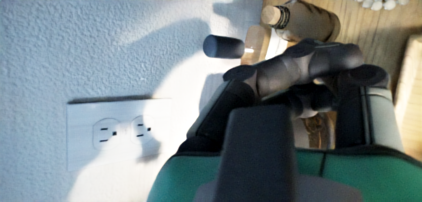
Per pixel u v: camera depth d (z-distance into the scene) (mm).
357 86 112
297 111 141
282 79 128
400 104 217
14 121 217
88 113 249
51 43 221
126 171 295
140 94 285
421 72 218
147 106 288
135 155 292
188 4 298
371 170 63
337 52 123
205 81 340
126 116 275
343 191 56
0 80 205
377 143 85
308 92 140
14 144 221
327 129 266
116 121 268
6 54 204
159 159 321
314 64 127
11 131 217
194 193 69
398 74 234
